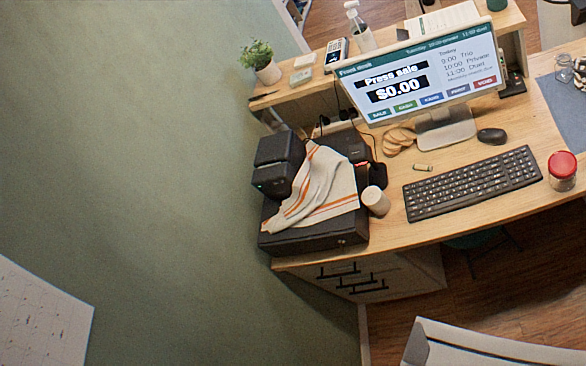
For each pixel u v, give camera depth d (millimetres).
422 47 993
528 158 1046
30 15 359
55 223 305
